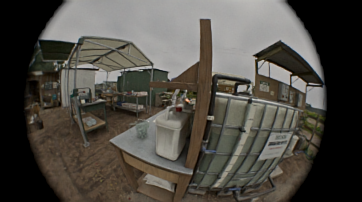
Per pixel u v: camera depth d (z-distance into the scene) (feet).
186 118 1.399
